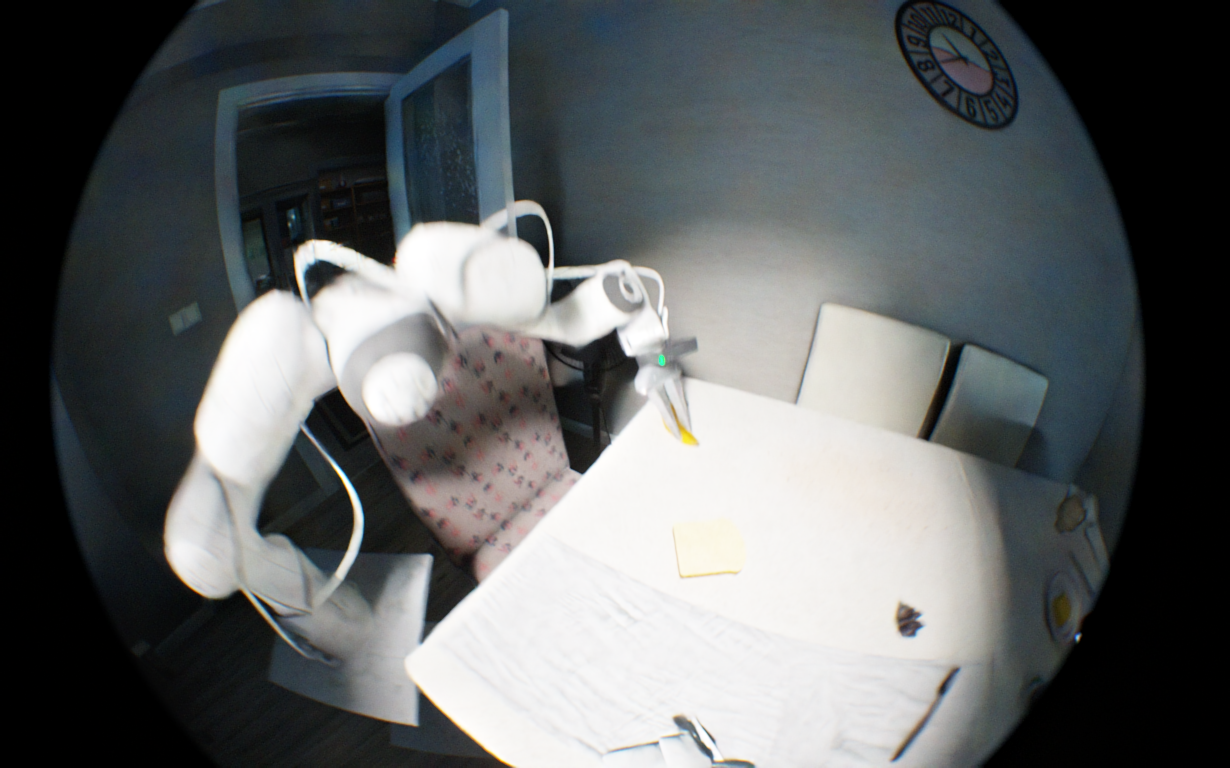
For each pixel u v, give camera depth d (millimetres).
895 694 148
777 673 242
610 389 1595
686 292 1175
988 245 460
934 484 429
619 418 1648
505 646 302
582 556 426
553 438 922
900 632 214
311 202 1783
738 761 153
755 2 502
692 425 690
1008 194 325
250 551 190
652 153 991
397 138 1143
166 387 512
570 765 171
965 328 616
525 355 787
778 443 616
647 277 1234
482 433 703
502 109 831
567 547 440
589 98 987
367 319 240
